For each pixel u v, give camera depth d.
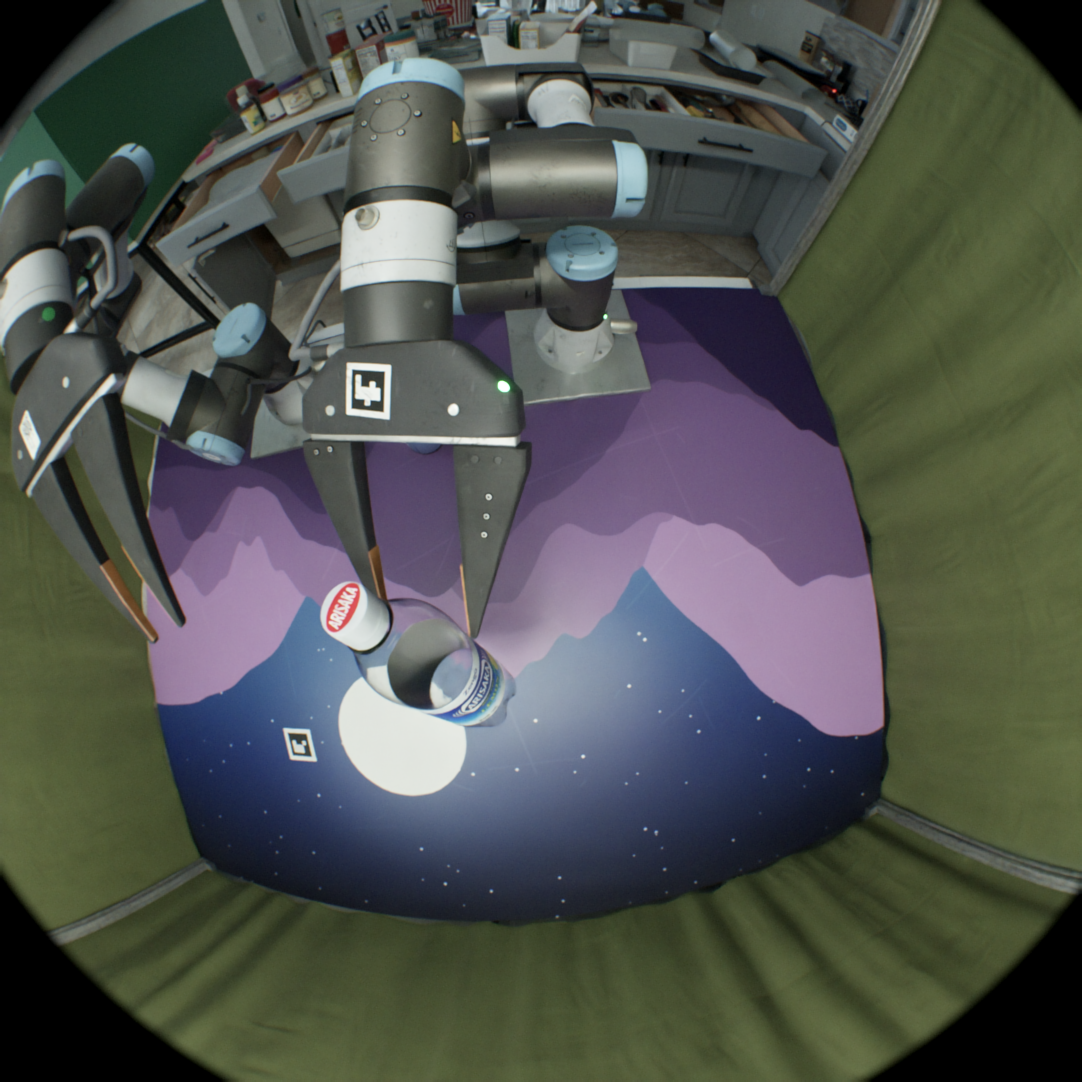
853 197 0.383
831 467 0.588
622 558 0.556
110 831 0.216
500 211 0.236
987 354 0.257
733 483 0.581
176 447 0.608
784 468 0.587
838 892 0.286
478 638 0.531
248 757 0.472
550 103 0.243
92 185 0.099
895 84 0.170
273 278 1.488
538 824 0.462
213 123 0.885
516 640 0.530
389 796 0.469
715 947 0.277
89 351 0.101
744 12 1.103
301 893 0.402
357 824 0.454
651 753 0.488
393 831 0.454
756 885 0.388
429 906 0.415
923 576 0.420
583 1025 0.182
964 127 0.129
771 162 0.886
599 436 0.599
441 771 0.483
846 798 0.445
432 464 0.590
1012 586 0.253
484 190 0.218
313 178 0.803
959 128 0.138
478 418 0.194
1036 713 0.172
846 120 0.706
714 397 0.616
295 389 0.544
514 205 0.231
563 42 0.673
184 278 1.784
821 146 0.886
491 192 0.221
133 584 0.512
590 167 0.209
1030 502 0.229
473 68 0.250
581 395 0.604
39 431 0.095
